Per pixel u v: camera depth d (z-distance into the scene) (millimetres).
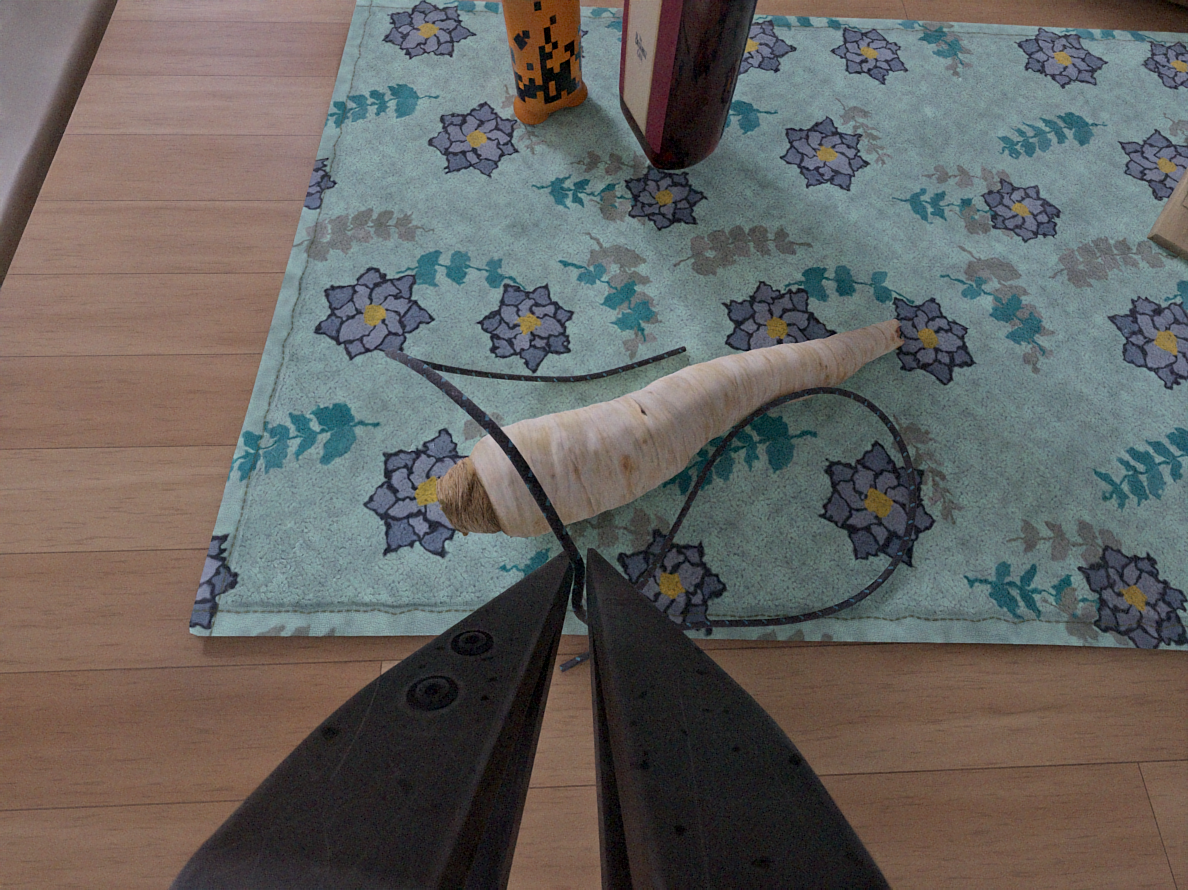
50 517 169
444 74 234
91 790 145
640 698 55
